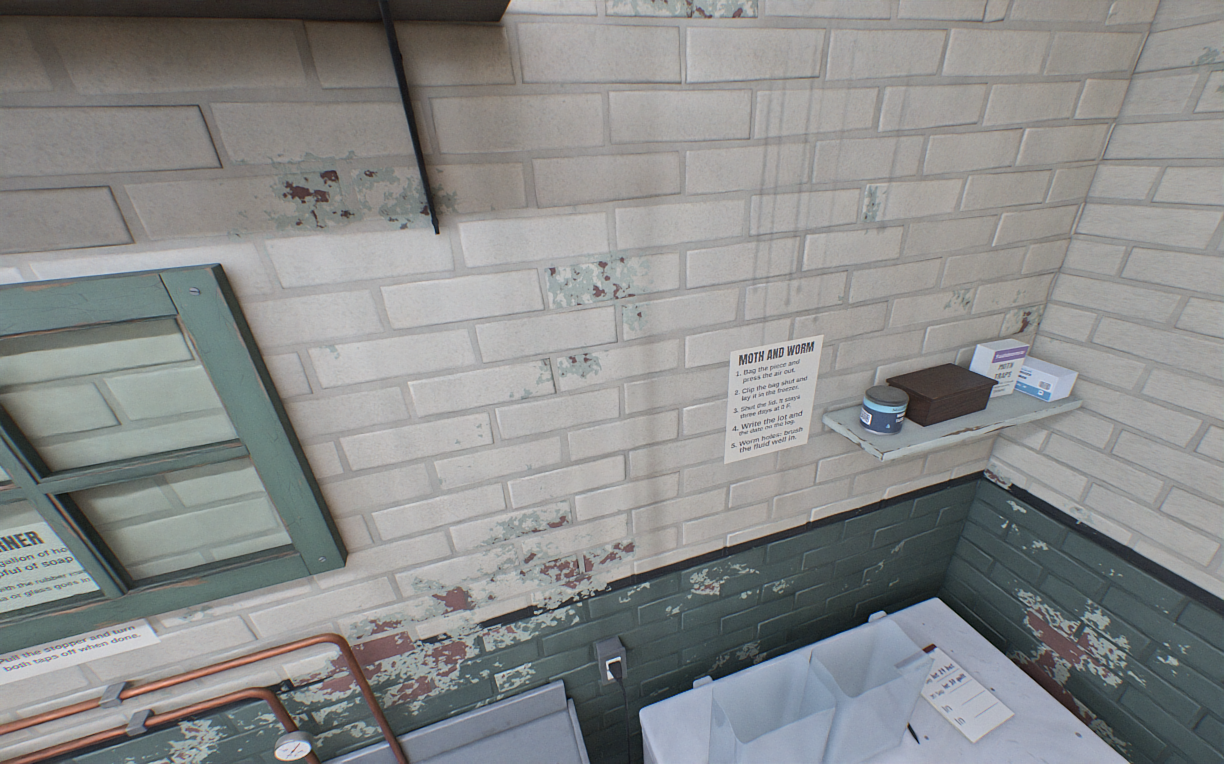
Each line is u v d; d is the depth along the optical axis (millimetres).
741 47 680
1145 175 938
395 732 1064
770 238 830
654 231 758
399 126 597
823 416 1047
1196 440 948
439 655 1006
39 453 626
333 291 654
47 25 474
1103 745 1066
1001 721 1112
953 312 1049
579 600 1070
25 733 789
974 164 894
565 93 639
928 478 1291
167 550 731
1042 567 1275
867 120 791
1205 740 1030
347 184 607
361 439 752
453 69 588
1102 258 1024
